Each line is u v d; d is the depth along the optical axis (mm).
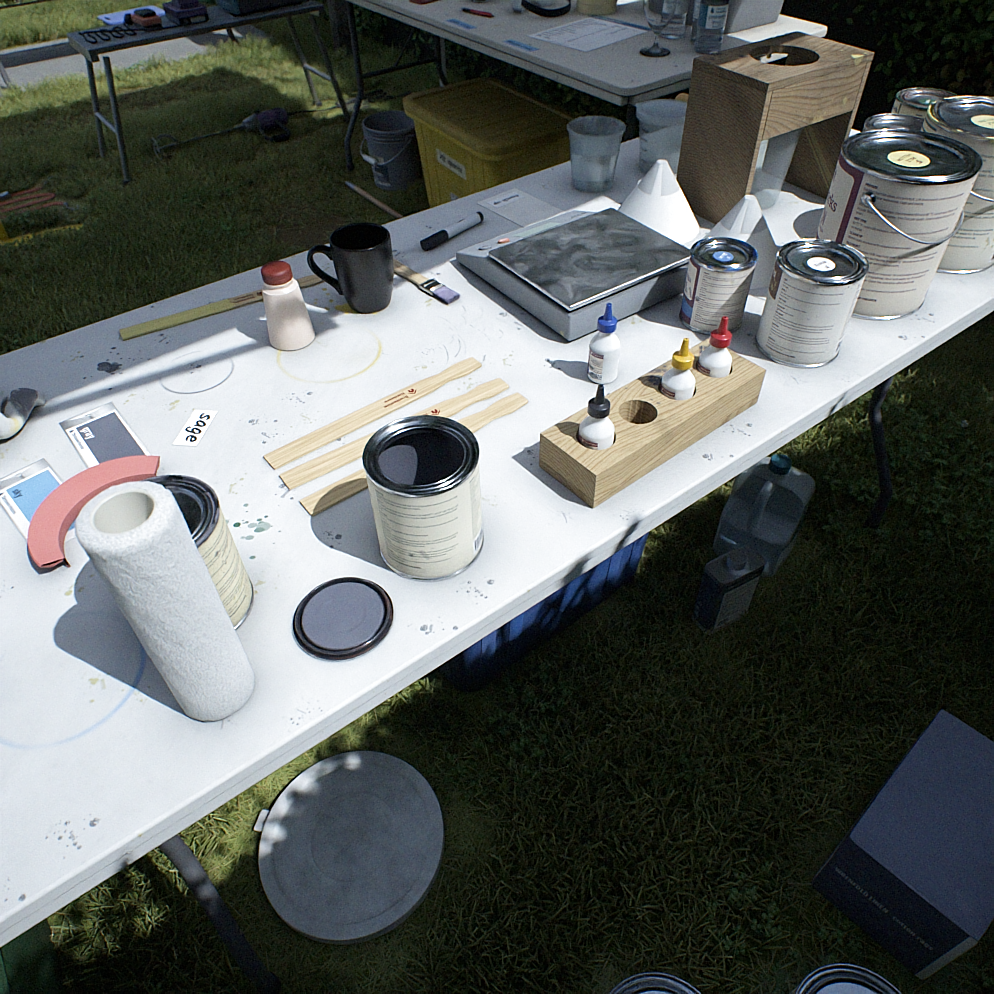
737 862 1233
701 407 855
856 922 1191
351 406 950
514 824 1297
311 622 713
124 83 4059
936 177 932
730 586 1475
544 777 1373
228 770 620
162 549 509
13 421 909
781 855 1270
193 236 2782
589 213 1229
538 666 1519
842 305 924
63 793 610
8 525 819
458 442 726
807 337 954
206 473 869
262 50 4368
